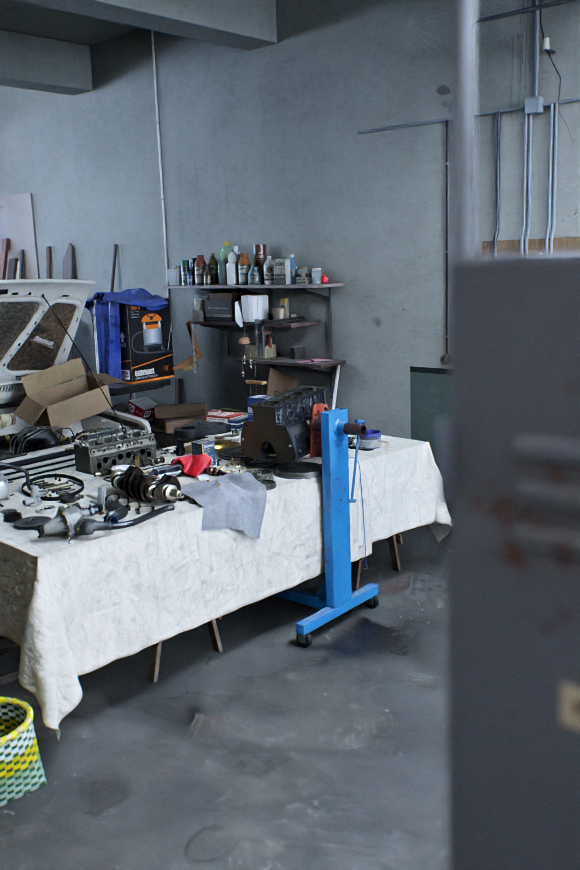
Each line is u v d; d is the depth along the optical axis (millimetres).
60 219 8371
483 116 5301
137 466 4249
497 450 585
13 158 8720
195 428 5127
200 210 7075
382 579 4885
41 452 4921
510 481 583
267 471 4145
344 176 6066
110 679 3824
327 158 6136
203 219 7070
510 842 634
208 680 3783
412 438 6069
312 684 3715
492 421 584
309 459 4442
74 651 3240
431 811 2843
